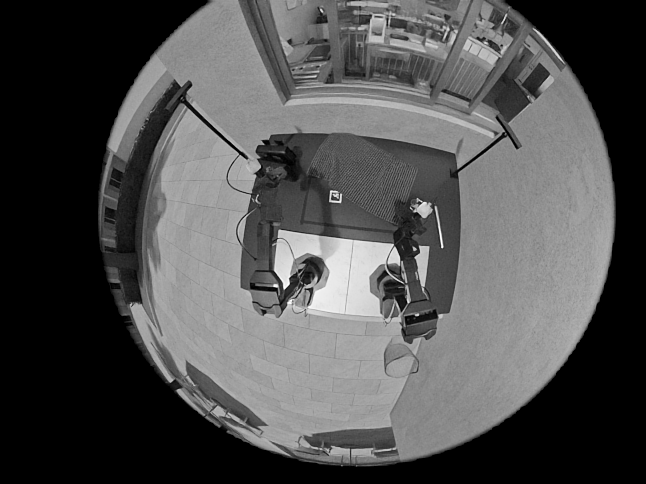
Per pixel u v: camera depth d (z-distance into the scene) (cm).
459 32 22.4
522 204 51.9
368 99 73.5
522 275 44.5
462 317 82.5
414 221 56.1
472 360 50.9
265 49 36.4
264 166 72.5
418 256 78.8
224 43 20.8
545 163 33.8
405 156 91.5
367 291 75.3
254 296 32.9
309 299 71.7
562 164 22.8
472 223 97.5
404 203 85.4
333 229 82.8
